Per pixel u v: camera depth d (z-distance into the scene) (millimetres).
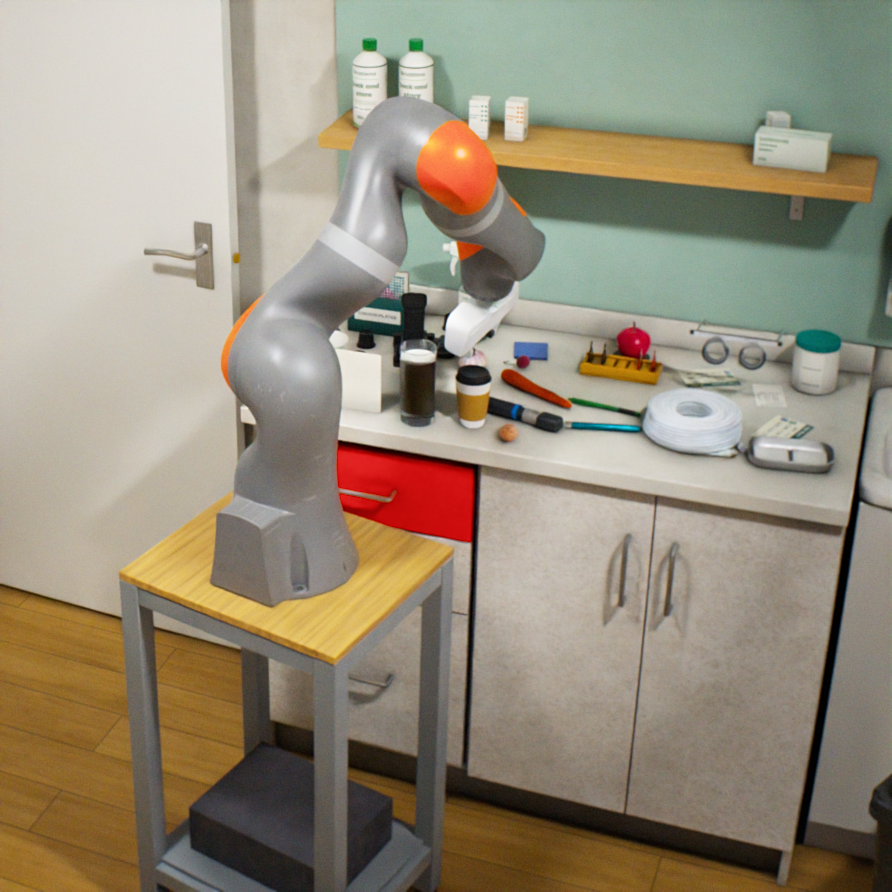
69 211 3557
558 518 2829
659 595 2783
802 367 2923
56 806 3277
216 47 3226
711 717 2814
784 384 2975
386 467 2967
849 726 2798
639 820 3034
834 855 2941
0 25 3481
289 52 3367
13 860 3131
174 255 3373
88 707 3586
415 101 2510
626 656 2857
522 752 3039
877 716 2764
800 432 2794
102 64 3380
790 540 2628
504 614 2953
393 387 3088
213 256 3402
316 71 3353
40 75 3472
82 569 3912
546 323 3277
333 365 2485
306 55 3351
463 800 3201
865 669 2746
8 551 4022
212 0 3194
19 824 3231
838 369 3009
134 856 3121
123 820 3223
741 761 2814
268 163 3483
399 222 2506
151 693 2772
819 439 2767
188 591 2622
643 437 2828
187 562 2705
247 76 3435
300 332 2499
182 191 3386
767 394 2942
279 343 2484
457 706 3076
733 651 2749
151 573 2680
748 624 2718
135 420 3665
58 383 3745
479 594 2964
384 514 3005
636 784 2939
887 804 2455
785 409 2882
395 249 2488
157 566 2700
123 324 3588
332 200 3439
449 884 2980
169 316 3515
